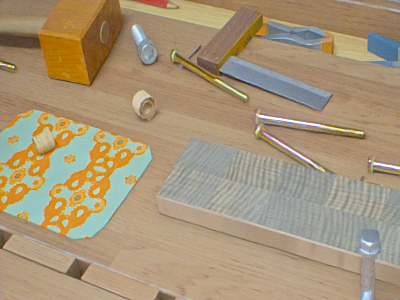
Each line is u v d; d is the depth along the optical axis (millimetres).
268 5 1106
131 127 889
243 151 806
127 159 847
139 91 886
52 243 770
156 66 971
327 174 771
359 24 1053
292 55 962
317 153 830
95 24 949
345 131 839
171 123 888
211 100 912
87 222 784
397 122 855
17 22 993
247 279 716
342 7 1050
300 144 843
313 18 1082
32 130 897
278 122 859
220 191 767
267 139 841
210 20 1126
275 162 790
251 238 745
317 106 882
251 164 791
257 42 989
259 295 702
